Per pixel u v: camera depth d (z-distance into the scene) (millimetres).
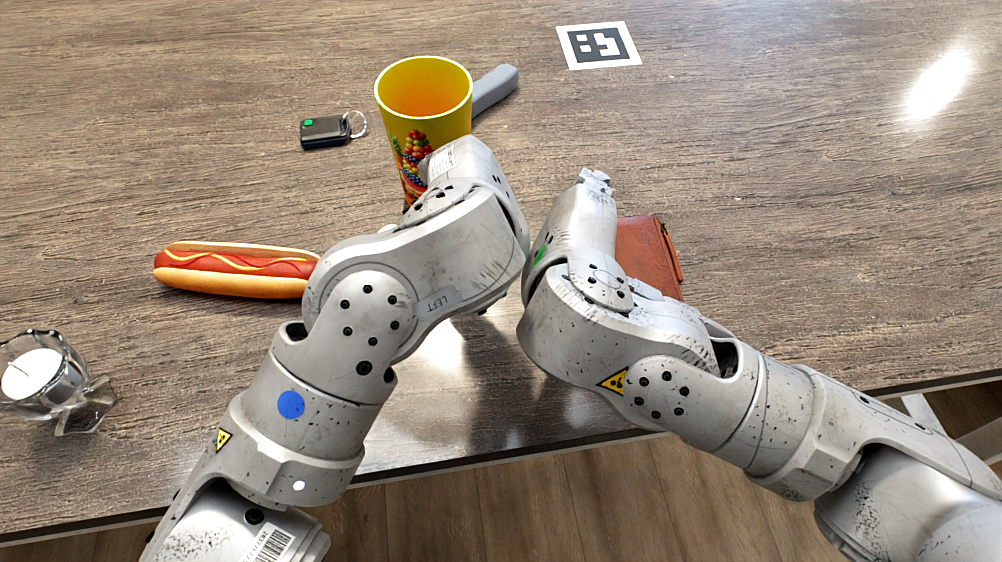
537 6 760
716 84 673
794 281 521
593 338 270
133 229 552
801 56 702
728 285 519
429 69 505
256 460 241
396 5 760
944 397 1331
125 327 494
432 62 499
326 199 574
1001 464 1247
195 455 434
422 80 513
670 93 664
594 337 270
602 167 599
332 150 612
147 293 513
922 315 502
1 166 598
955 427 1292
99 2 762
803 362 477
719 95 662
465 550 1151
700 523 1180
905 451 263
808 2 766
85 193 577
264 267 490
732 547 1155
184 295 512
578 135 625
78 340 487
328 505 1197
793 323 497
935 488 256
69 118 638
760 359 285
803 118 641
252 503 264
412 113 535
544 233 375
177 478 424
